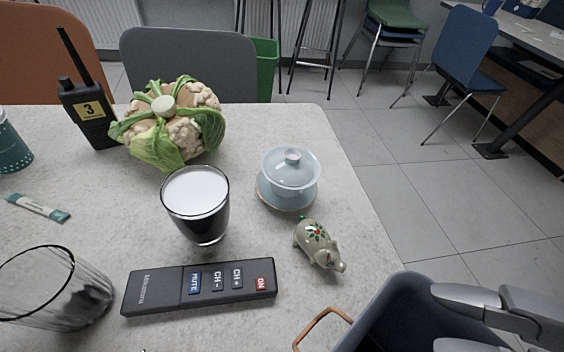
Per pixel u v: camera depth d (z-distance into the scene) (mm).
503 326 159
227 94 808
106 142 433
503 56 2034
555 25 1949
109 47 1899
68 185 385
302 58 2363
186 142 369
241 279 299
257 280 300
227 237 361
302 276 337
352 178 474
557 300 159
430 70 2767
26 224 336
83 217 353
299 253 359
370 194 1427
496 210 1470
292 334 290
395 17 1923
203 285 292
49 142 438
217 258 339
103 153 437
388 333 266
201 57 719
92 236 337
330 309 203
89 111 383
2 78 749
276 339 285
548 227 1433
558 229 1432
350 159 1609
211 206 277
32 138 439
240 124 541
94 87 370
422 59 2647
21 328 262
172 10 1872
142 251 332
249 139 512
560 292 1167
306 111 609
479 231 1348
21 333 259
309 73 2361
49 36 699
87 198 374
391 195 1443
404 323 242
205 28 2011
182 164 388
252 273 308
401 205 1401
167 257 331
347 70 2516
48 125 465
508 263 1236
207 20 1969
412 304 224
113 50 1996
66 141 444
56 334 263
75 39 711
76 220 349
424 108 2192
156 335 273
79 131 465
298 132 549
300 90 2123
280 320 298
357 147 1701
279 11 1610
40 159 411
